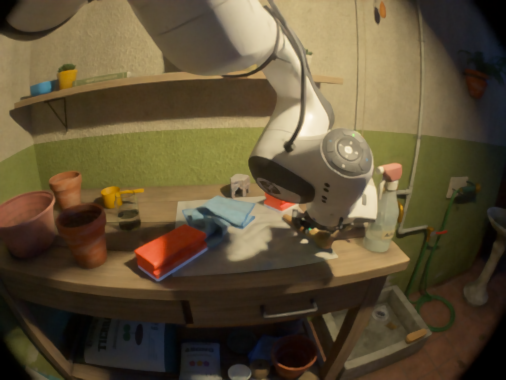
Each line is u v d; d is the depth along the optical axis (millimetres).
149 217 732
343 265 536
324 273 516
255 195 886
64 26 687
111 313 524
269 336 1018
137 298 469
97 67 779
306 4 786
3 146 616
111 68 790
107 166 914
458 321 1067
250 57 236
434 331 1063
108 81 647
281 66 333
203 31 194
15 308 500
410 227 1204
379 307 1283
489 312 1005
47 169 877
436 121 1007
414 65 901
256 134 943
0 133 590
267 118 927
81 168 901
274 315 512
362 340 1105
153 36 210
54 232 583
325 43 847
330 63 876
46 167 874
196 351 884
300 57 286
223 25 194
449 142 1057
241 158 968
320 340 1182
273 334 1041
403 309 1165
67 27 692
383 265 521
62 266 481
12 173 681
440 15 809
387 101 950
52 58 725
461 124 1031
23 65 663
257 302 538
